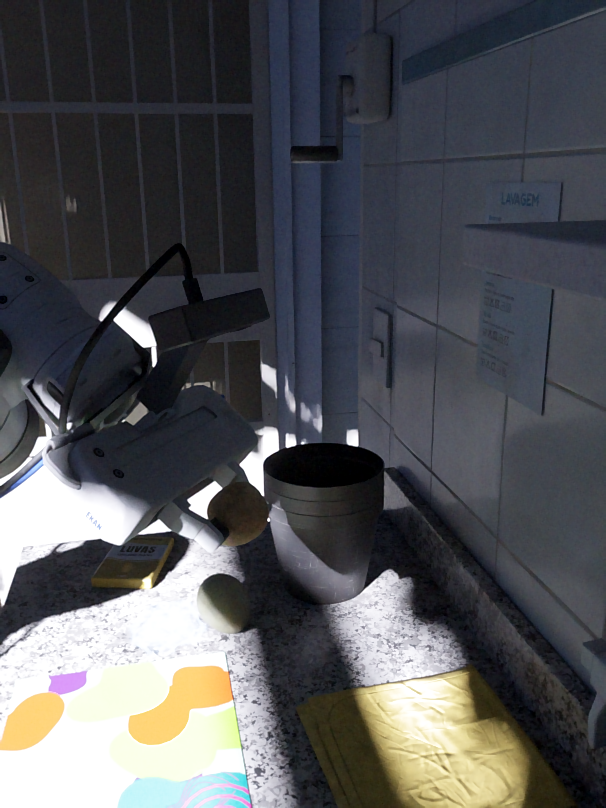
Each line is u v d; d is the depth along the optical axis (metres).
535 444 0.723
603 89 0.579
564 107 0.634
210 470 0.596
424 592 0.943
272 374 2.270
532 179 0.693
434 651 0.826
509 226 0.349
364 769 0.658
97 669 0.803
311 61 2.101
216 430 0.642
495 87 0.752
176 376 0.571
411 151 0.998
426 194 0.955
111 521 0.511
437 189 0.918
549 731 0.694
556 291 0.666
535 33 0.668
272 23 2.034
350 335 2.509
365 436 1.349
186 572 0.999
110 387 0.584
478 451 0.854
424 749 0.680
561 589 0.694
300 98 2.123
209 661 0.813
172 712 0.737
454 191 0.869
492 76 0.757
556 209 0.654
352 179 2.364
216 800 0.633
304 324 2.312
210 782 0.651
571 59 0.619
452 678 0.774
